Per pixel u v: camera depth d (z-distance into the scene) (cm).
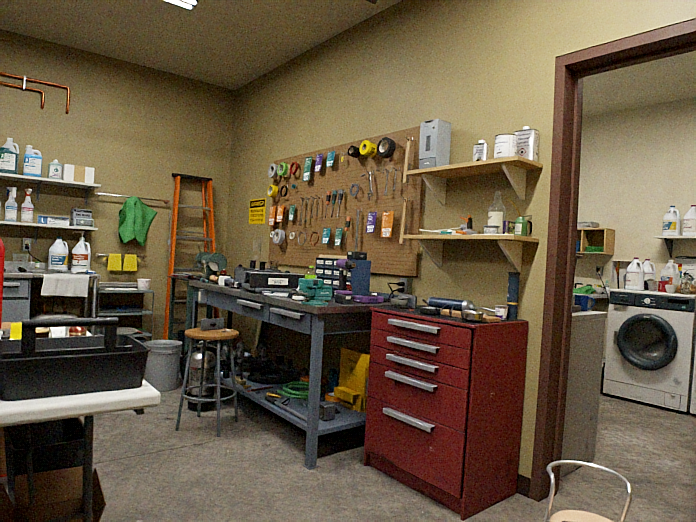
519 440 232.9
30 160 377.0
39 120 400.9
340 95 364.2
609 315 425.7
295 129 413.0
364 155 335.3
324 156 373.1
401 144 306.9
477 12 266.0
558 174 225.7
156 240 469.0
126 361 130.5
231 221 505.8
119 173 444.5
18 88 389.6
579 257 267.6
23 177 371.8
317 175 379.6
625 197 494.7
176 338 485.4
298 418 272.2
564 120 225.7
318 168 370.7
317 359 252.3
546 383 226.2
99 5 337.9
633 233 487.2
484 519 208.6
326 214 368.0
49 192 408.5
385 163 318.0
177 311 485.0
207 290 366.4
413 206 296.5
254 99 476.5
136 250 457.3
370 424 253.9
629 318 408.3
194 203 491.7
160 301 473.8
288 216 411.3
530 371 233.2
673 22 187.6
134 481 224.5
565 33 224.7
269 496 219.8
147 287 434.7
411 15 307.3
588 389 268.4
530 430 231.6
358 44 349.4
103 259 432.8
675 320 383.4
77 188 422.5
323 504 215.4
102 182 435.5
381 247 317.9
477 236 233.8
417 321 230.7
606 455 287.1
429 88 292.9
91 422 131.7
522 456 234.2
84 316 422.2
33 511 159.9
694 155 444.9
